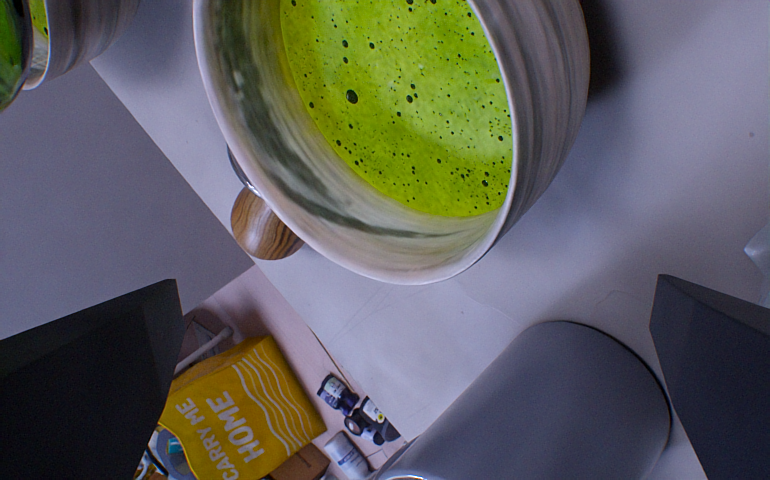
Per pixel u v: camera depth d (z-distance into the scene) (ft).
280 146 0.880
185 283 4.056
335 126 0.895
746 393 0.293
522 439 0.834
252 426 6.406
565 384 0.897
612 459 0.859
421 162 0.834
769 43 0.666
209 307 7.271
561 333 0.974
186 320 7.780
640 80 0.770
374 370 1.376
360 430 6.119
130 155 3.618
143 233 3.777
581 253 0.936
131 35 1.338
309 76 0.880
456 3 0.699
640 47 0.751
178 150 1.430
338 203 0.878
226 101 0.840
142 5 1.269
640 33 0.744
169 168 3.811
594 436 0.858
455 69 0.740
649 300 0.904
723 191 0.771
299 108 0.902
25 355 0.267
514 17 0.583
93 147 3.454
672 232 0.836
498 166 0.767
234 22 0.810
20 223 3.255
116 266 3.696
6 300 3.279
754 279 0.797
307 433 6.796
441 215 0.853
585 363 0.923
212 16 0.784
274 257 1.196
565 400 0.879
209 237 4.114
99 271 3.626
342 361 1.432
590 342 0.951
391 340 1.294
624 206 0.861
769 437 0.278
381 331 1.299
